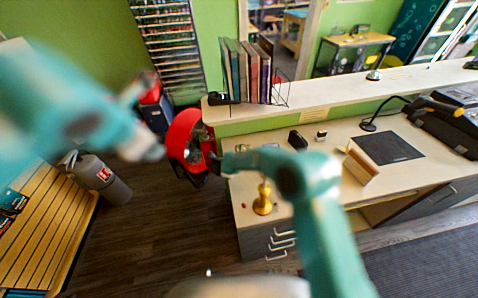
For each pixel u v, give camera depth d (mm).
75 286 1296
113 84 2432
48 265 1209
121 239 1518
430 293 1172
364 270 1277
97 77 2329
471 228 1442
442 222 1491
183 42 2030
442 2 2023
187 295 472
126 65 2296
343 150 924
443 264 1280
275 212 726
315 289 277
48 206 1265
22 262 1058
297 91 1029
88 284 1301
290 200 289
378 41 2271
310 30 2434
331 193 282
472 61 1098
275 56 4624
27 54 131
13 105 120
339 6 2305
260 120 1052
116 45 2120
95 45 2079
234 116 878
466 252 1326
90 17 1895
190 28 1860
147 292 1251
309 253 278
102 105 158
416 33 2320
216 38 2283
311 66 2848
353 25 2516
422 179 803
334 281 247
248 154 418
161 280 1297
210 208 1681
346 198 755
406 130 1044
